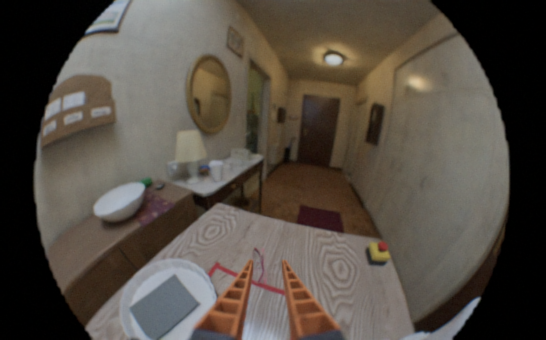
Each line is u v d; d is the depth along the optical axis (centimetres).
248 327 21.3
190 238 44.3
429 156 74.6
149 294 19.5
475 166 27.5
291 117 379.3
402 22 45.1
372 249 37.7
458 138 41.3
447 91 42.0
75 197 21.5
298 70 264.1
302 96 347.0
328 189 265.6
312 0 63.9
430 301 34.7
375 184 177.2
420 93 76.7
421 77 68.7
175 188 58.8
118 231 27.8
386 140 154.4
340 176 345.1
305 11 82.4
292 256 42.1
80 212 23.7
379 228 142.5
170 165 72.4
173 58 52.2
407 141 107.4
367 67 175.1
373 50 119.7
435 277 41.7
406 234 91.0
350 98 308.2
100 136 30.7
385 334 15.1
